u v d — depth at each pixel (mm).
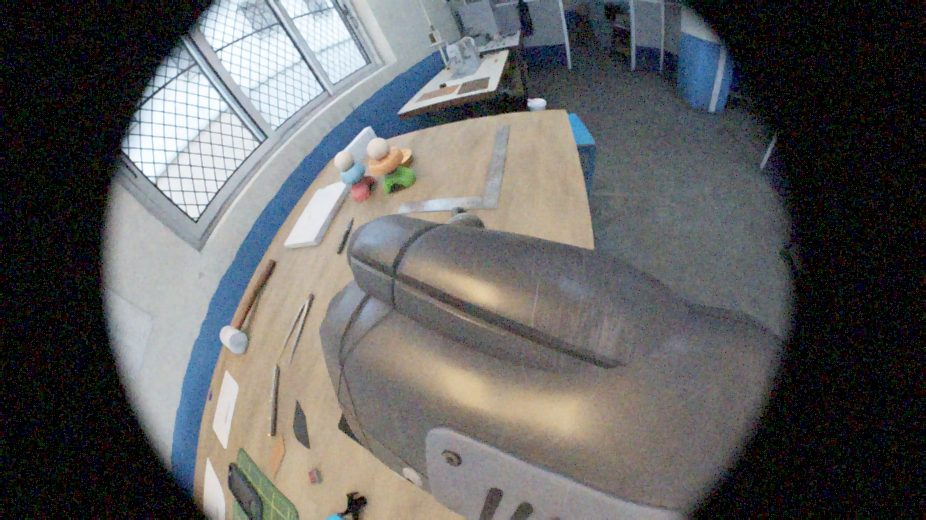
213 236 478
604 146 1479
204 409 359
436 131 608
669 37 1364
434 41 1162
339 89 979
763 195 684
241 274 577
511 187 380
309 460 230
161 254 318
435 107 981
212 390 385
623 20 1862
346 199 566
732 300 625
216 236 487
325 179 726
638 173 1237
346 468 215
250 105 562
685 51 1059
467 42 1129
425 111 1011
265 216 650
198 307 430
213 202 522
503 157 431
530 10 2034
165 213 362
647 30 1537
